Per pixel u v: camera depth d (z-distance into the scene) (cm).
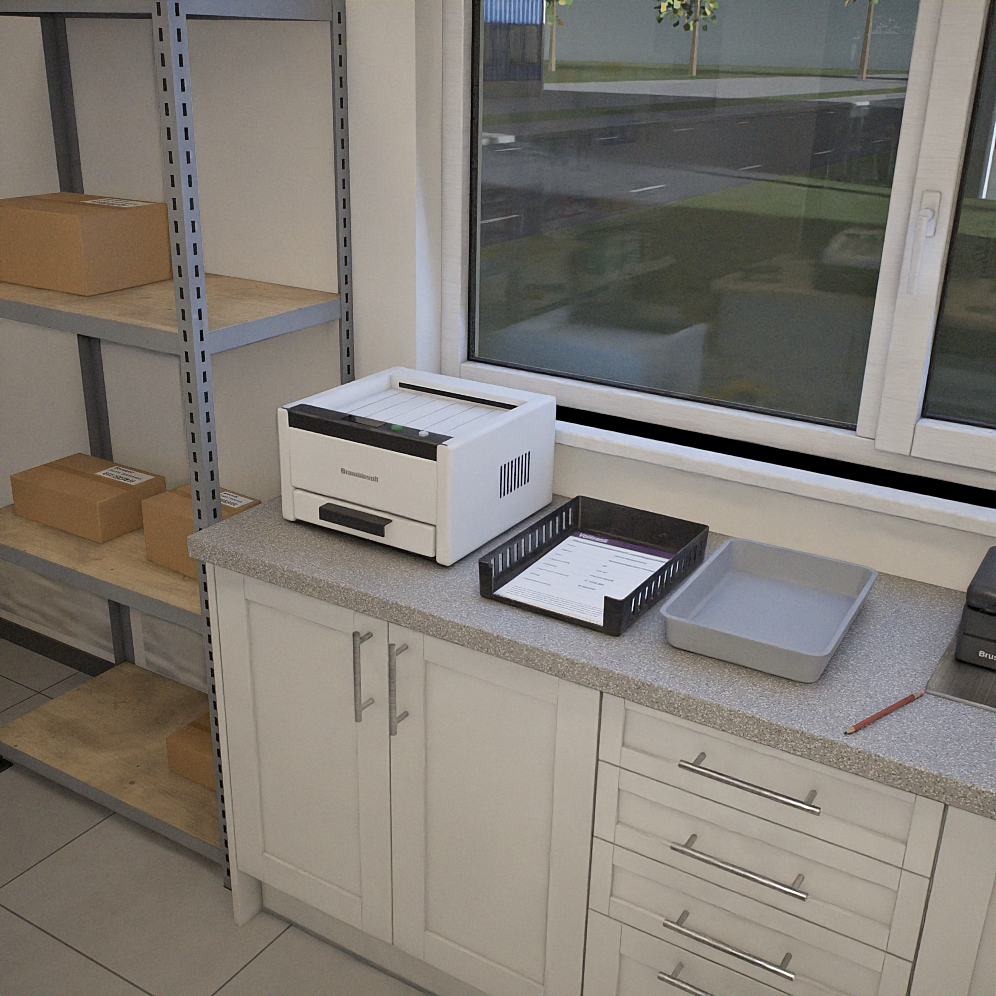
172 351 205.6
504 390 214.0
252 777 219.9
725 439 211.4
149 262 241.8
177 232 195.4
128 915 240.5
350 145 225.8
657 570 177.6
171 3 181.8
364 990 222.8
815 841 157.1
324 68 223.5
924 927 152.2
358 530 198.6
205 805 259.5
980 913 147.2
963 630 163.2
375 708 195.6
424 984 221.9
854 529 195.1
